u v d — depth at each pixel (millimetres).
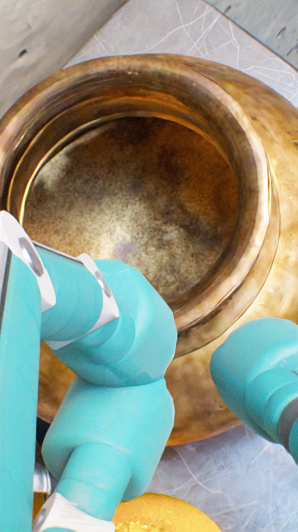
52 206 443
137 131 440
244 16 660
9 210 350
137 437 211
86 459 204
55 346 187
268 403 200
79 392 218
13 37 474
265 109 378
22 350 108
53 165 438
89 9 508
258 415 204
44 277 141
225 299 323
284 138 373
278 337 214
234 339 224
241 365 215
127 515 406
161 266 449
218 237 446
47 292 138
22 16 467
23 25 473
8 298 117
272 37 722
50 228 444
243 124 335
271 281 356
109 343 196
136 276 208
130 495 216
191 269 447
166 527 401
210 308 323
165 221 452
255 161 332
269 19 695
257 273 354
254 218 327
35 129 352
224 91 340
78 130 374
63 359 207
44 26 488
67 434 210
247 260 324
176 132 439
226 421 364
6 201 349
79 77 349
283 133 374
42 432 437
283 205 362
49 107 351
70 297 158
